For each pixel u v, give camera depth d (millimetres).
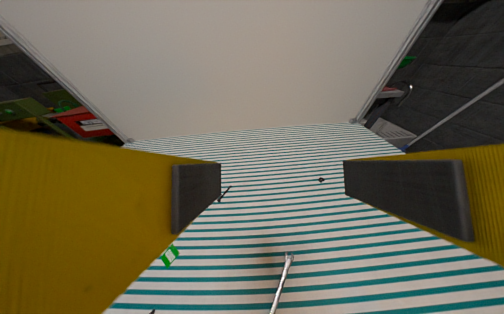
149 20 368
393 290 208
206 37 410
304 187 401
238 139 652
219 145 625
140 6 344
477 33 731
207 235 313
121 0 332
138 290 237
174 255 282
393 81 1128
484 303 183
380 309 193
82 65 443
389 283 215
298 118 682
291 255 264
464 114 822
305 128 685
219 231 319
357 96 589
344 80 532
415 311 187
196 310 213
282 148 566
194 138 701
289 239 292
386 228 285
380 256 247
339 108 639
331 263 248
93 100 548
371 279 223
